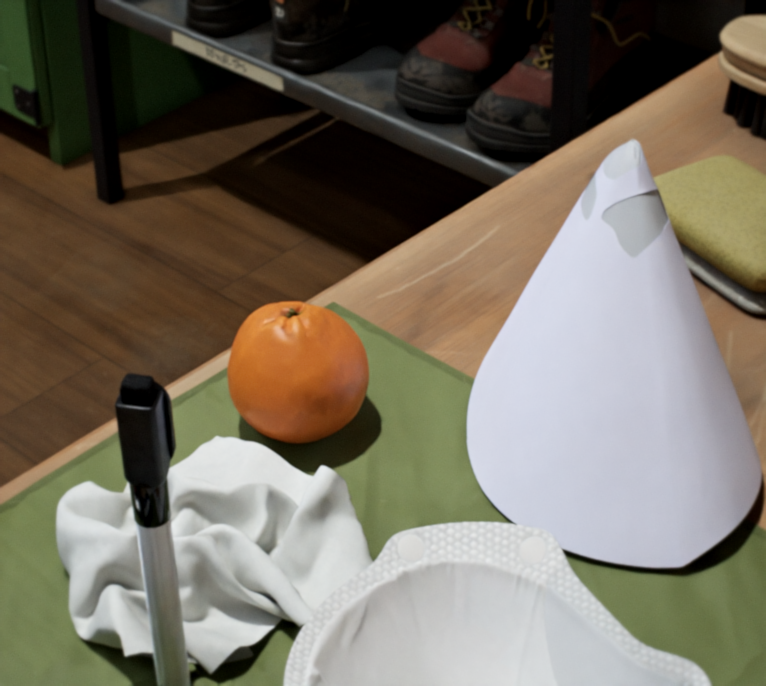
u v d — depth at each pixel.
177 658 0.623
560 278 0.715
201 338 2.345
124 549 0.671
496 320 0.828
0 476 2.131
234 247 2.514
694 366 0.696
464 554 0.633
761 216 0.839
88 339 2.348
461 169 2.069
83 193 2.639
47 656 0.662
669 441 0.690
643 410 0.692
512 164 2.083
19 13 2.552
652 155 0.943
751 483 0.710
